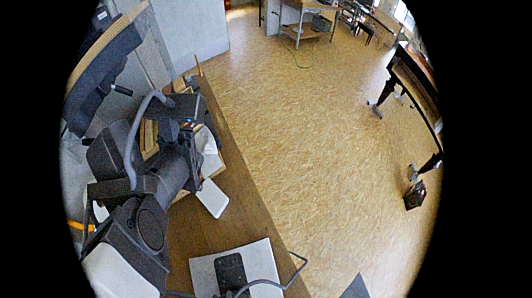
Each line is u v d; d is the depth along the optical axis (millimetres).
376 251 878
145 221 83
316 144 1418
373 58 2436
